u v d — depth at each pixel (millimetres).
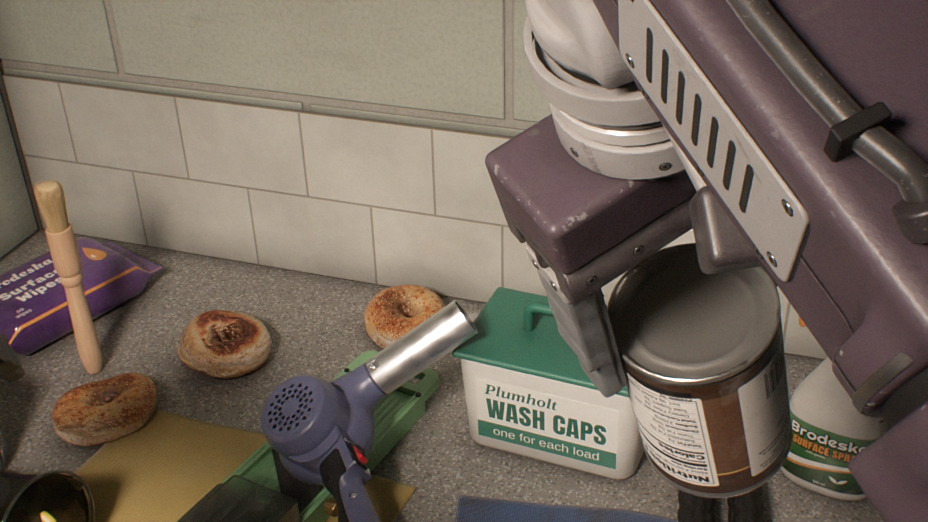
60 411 1036
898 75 222
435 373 1086
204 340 1121
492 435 1010
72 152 1304
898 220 208
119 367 1141
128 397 1040
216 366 1103
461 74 1098
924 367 211
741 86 228
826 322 248
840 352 227
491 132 1122
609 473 981
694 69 242
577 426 962
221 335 1143
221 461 1015
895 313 209
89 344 1107
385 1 1082
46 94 1270
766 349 466
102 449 1032
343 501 872
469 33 1072
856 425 915
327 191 1216
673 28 244
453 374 1121
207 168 1253
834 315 241
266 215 1261
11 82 1277
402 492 977
